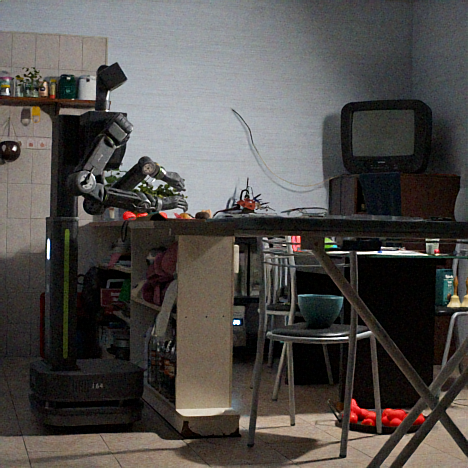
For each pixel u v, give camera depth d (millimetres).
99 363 4126
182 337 3927
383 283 4541
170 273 4227
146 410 4385
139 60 6319
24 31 6108
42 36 6139
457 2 6221
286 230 1671
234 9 6495
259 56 6547
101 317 6249
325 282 5277
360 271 4508
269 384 5230
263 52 6554
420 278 4594
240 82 6511
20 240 6116
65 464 3317
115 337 5645
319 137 6672
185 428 3798
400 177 6014
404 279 4571
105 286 5875
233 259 3983
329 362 5190
